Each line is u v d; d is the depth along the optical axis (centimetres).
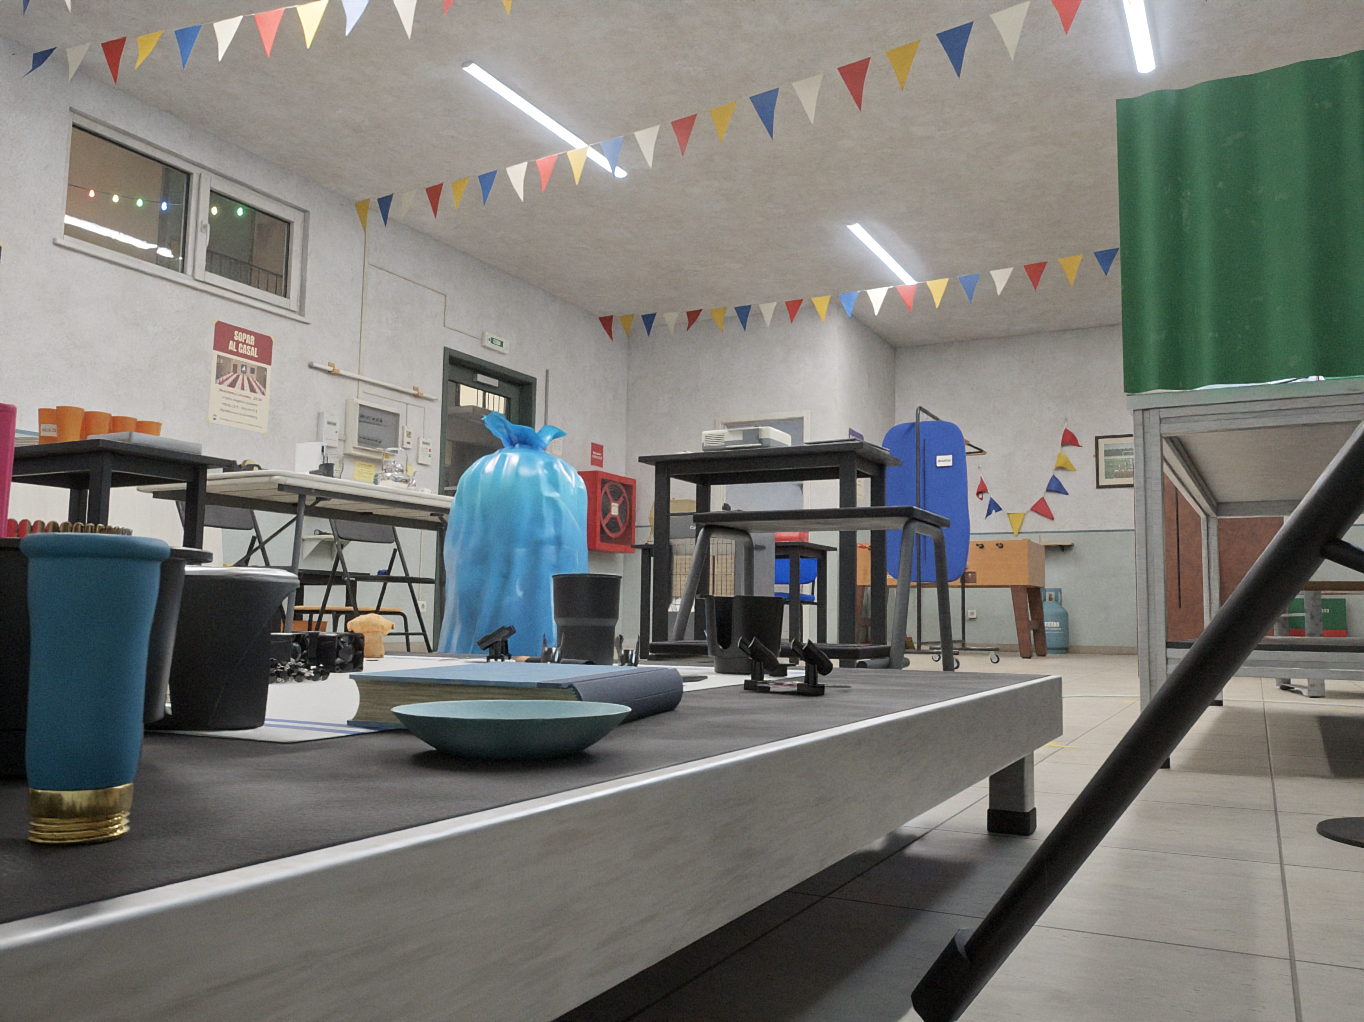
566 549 263.2
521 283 887.0
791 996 77.3
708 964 84.3
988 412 1040.7
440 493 788.4
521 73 549.2
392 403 748.8
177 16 499.6
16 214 521.4
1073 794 170.9
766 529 209.2
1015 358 1033.6
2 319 514.0
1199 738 258.0
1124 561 971.6
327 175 681.0
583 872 41.5
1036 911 65.0
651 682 74.1
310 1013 29.4
